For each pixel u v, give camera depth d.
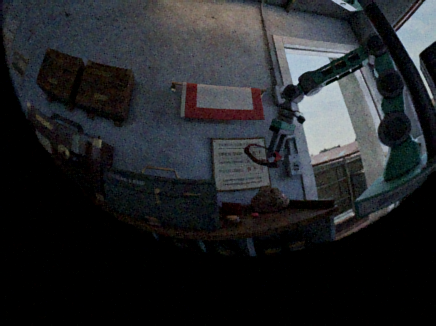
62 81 0.575
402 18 1.332
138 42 1.011
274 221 0.362
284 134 0.684
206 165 0.690
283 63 1.259
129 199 0.290
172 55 1.039
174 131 0.756
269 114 0.975
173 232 0.219
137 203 0.291
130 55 0.937
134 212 0.256
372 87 1.356
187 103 0.807
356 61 0.646
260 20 1.496
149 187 0.351
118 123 0.662
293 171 0.734
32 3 0.807
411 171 0.267
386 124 0.443
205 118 0.786
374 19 0.533
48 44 0.732
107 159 0.461
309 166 0.794
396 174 0.311
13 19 0.618
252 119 0.852
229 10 1.465
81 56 0.803
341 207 1.505
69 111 0.583
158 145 0.683
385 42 0.481
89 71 0.674
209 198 0.384
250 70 1.147
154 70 0.935
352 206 1.485
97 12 1.028
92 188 0.277
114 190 0.289
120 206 0.249
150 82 0.881
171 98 0.866
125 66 0.883
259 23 1.474
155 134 0.713
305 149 0.865
